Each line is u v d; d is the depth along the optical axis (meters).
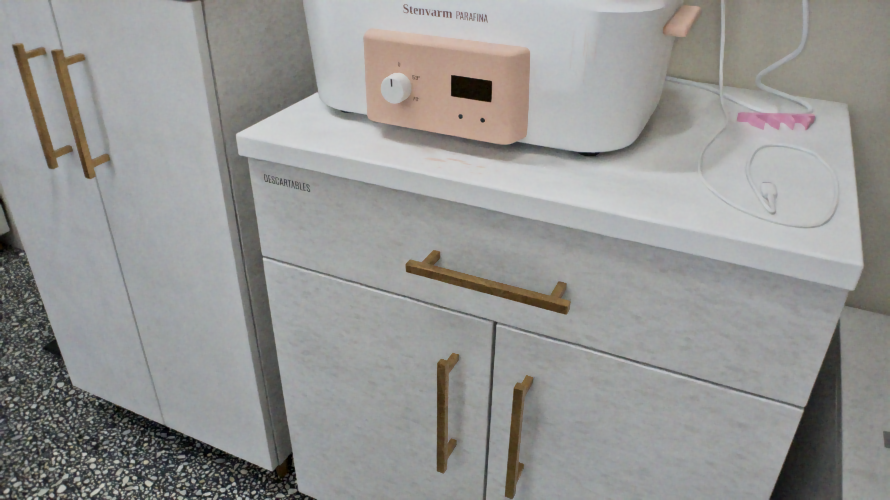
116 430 1.253
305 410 0.910
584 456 0.732
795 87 0.829
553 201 0.591
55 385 1.354
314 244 0.757
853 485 0.653
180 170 0.840
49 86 0.874
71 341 1.166
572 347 0.671
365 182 0.670
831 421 0.775
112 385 1.175
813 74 0.813
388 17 0.654
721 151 0.680
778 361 0.582
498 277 0.669
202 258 0.902
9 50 0.876
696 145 0.692
